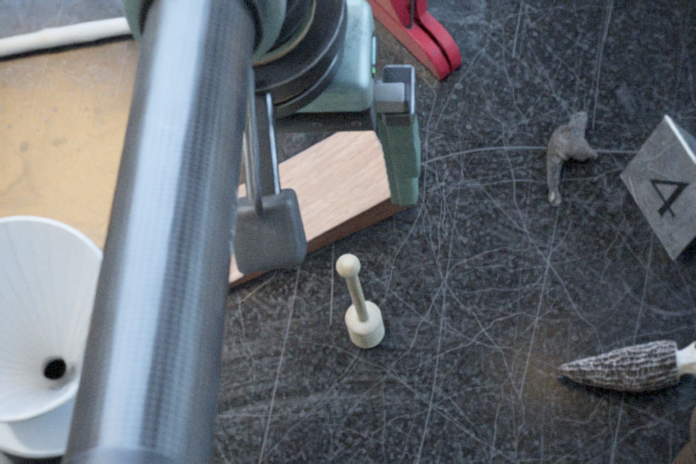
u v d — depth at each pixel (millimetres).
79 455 330
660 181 941
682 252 951
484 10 1026
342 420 930
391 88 628
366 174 961
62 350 933
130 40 1042
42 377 932
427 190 981
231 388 944
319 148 974
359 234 974
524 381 929
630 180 965
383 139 666
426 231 971
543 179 977
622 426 914
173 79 425
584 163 979
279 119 623
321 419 932
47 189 1006
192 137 408
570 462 909
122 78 1031
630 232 959
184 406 346
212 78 428
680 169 924
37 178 1009
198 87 423
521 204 972
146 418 338
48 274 896
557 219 966
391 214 975
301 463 923
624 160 977
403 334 947
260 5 467
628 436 911
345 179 963
